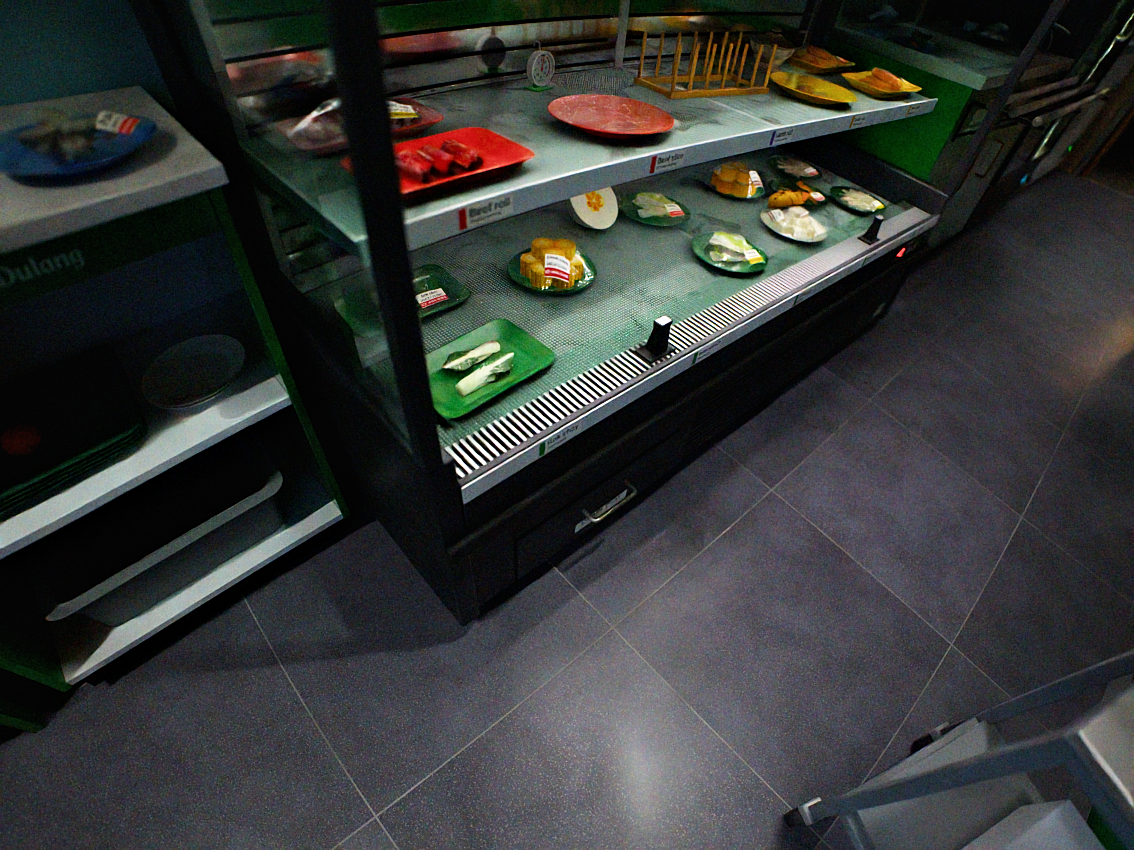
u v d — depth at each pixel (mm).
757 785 995
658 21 1122
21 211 470
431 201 649
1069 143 3325
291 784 926
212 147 711
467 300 1052
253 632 1089
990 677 1151
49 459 719
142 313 929
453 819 924
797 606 1232
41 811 842
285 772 937
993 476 1543
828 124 1050
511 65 984
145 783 891
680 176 1513
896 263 1496
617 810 956
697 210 1380
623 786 982
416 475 708
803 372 1734
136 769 903
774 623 1203
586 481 1028
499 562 1000
